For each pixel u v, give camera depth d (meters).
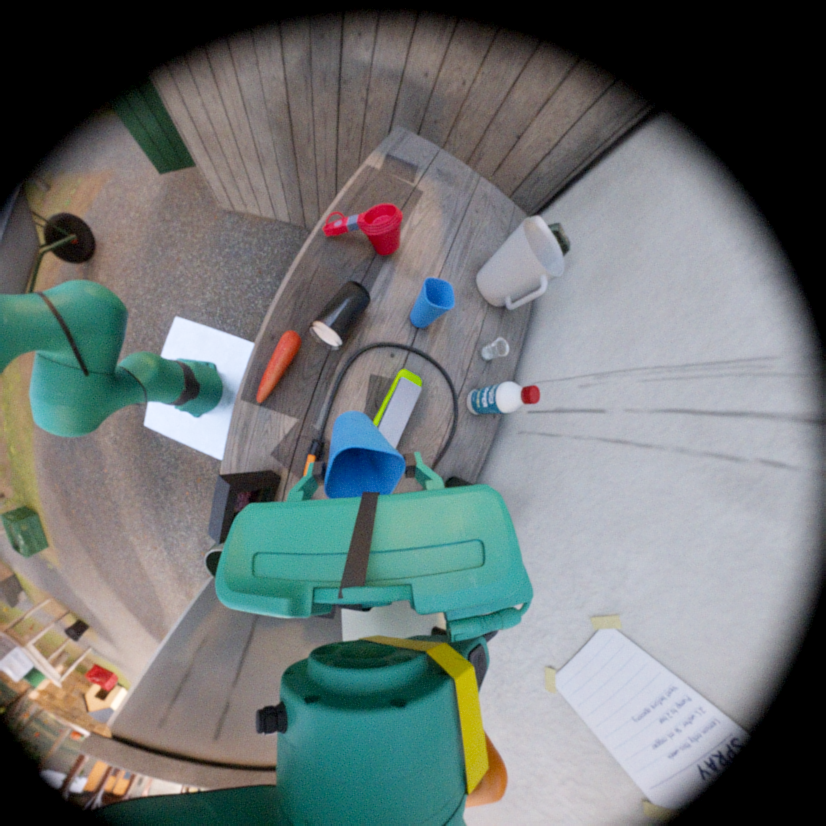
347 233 0.269
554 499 0.292
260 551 0.096
